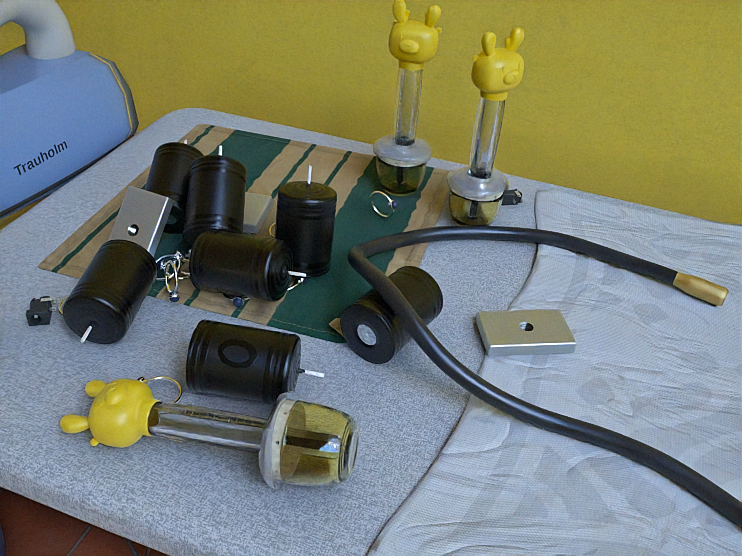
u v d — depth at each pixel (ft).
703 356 1.317
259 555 0.953
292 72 2.057
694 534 1.008
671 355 1.314
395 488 1.046
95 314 1.187
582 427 1.120
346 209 1.645
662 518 1.026
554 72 1.804
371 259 1.495
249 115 2.192
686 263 1.559
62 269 1.403
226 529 0.974
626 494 1.058
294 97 2.102
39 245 1.467
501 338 1.280
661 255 1.577
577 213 1.696
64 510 1.047
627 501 1.048
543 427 1.137
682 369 1.285
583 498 1.049
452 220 1.641
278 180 1.731
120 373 1.194
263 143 1.881
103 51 2.240
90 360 1.214
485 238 1.574
